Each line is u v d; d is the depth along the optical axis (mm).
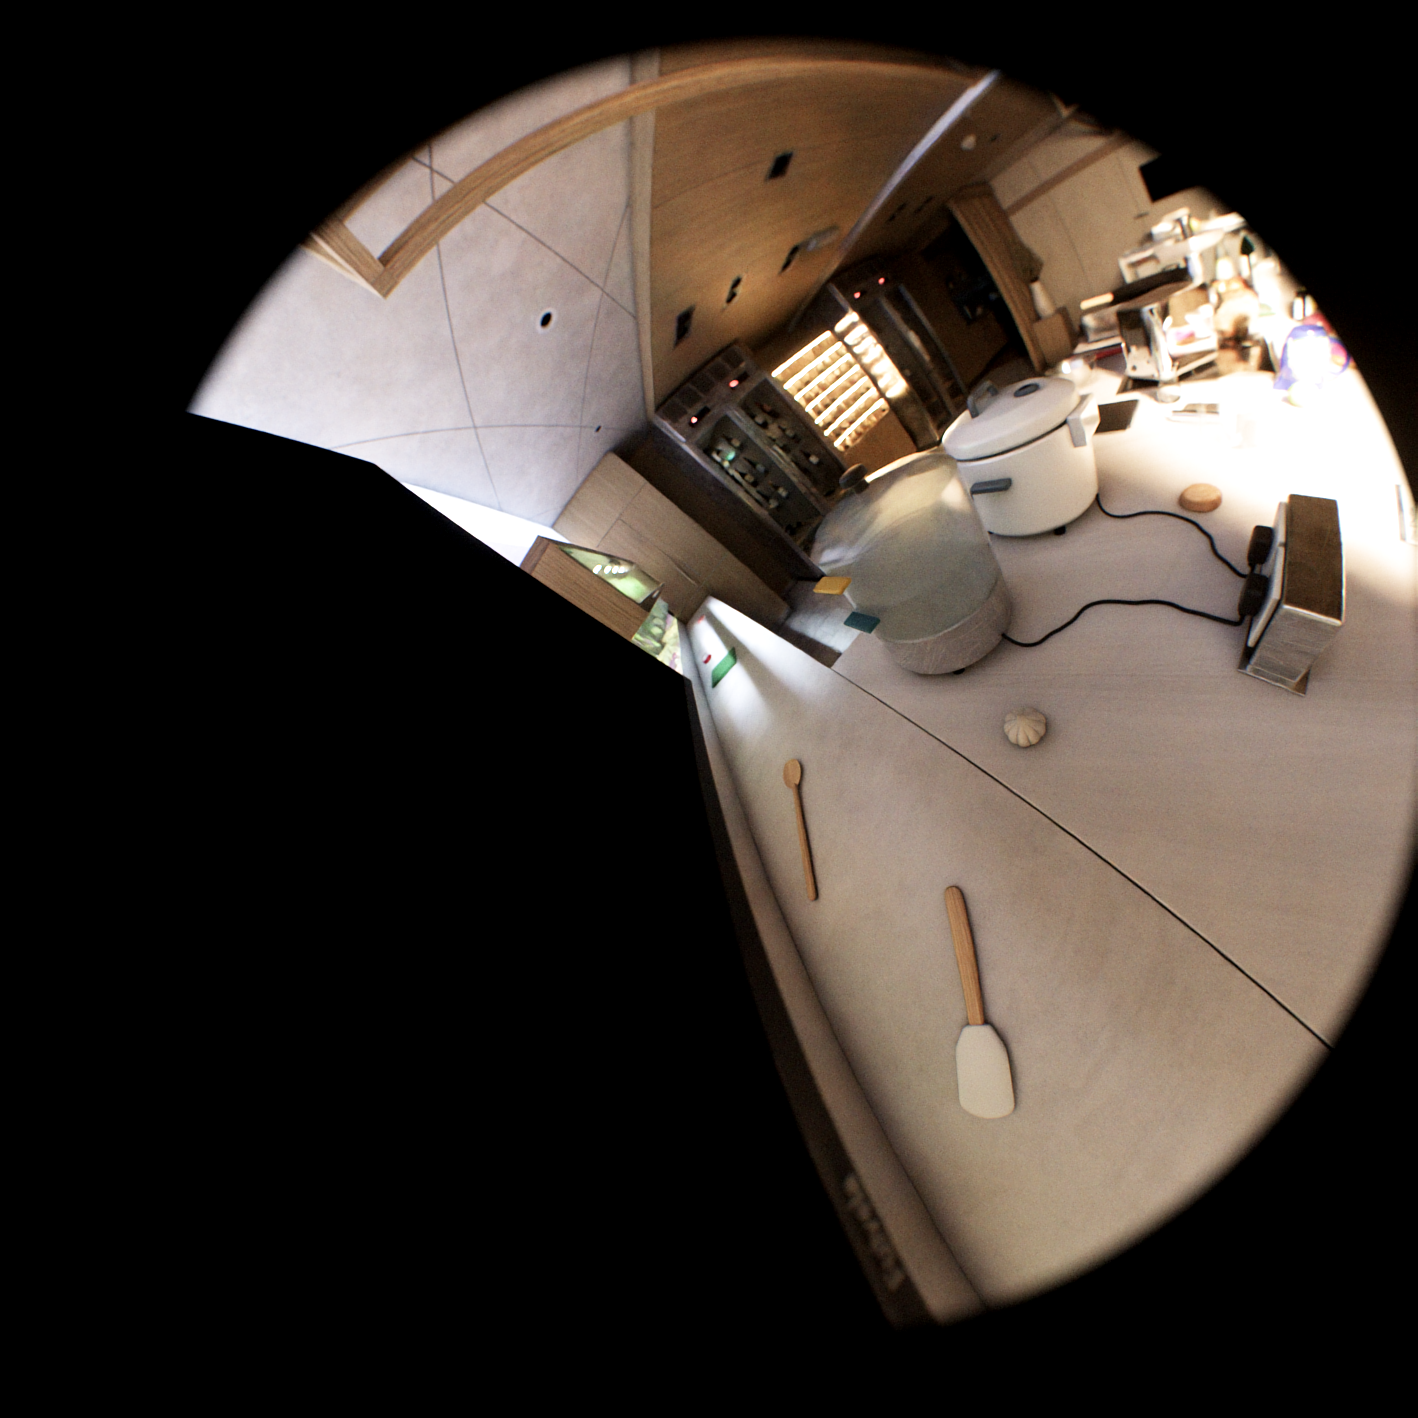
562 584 585
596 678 166
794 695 772
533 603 177
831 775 538
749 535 3271
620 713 155
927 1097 151
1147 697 213
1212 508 166
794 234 771
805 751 627
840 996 293
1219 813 115
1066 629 329
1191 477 197
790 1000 284
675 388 1788
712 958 69
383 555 74
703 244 582
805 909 415
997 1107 105
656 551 2487
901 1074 184
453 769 56
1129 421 305
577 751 105
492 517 1062
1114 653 262
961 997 208
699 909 83
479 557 159
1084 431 236
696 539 2576
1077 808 233
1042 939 191
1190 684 175
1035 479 328
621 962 52
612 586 644
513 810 64
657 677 250
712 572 2768
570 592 600
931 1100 146
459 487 826
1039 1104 89
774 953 348
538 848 62
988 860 279
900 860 360
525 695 105
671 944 65
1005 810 295
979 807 321
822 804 516
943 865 315
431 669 70
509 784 69
